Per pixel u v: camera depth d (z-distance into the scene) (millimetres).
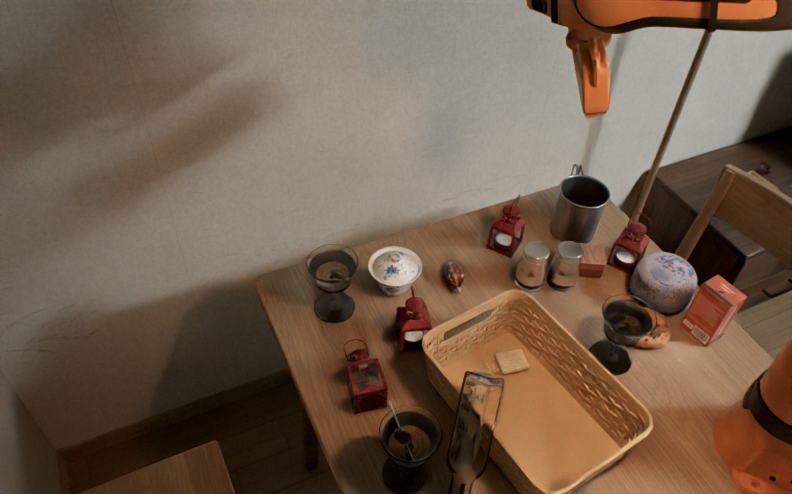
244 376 1860
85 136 1184
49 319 1424
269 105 1308
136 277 1452
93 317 1474
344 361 1165
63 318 1439
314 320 1224
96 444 1765
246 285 1619
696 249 1954
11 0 991
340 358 1169
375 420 1088
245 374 1856
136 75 1151
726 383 1169
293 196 1494
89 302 1441
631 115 1837
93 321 1482
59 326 1449
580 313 1264
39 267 1325
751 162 2087
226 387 1858
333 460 1036
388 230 1714
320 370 1149
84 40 1075
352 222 1635
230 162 1358
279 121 1344
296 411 1895
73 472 1741
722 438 1071
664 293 1217
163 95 1197
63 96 1120
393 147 1528
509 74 1534
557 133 1750
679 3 702
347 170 1513
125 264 1415
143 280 1466
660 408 1128
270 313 1231
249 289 1634
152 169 1289
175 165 1306
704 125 2029
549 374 1162
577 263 1250
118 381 1648
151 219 1367
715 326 1182
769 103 2107
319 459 1798
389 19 1297
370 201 1613
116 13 1069
